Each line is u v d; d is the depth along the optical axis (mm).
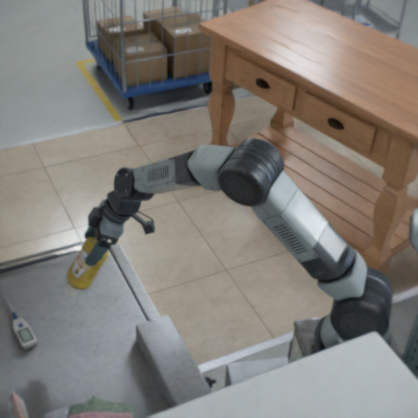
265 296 3305
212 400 711
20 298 1823
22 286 1857
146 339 1664
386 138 2973
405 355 1430
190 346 3048
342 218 3602
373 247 3319
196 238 3609
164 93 4771
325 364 753
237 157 1247
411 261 3544
